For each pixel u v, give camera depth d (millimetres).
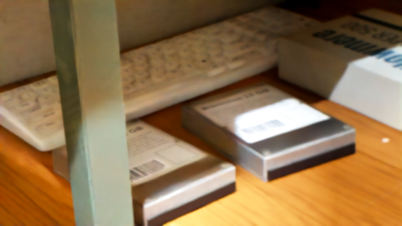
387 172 725
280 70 930
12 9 981
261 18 1056
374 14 941
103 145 554
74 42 514
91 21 512
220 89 927
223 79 925
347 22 927
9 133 888
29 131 851
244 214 691
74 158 571
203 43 1008
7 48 997
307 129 759
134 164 737
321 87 875
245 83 934
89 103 535
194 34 1025
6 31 988
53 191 764
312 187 717
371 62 818
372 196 693
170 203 688
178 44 1002
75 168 575
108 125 549
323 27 922
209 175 704
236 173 754
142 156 749
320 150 744
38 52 1019
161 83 910
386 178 716
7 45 996
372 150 763
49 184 777
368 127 804
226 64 945
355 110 838
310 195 706
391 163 738
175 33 1106
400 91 774
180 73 930
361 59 828
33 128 856
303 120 776
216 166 717
